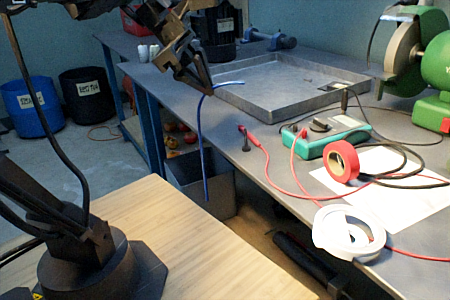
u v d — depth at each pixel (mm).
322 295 1102
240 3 1681
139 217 668
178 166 1518
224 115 805
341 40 1206
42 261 471
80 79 2688
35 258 587
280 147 651
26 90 2518
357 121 651
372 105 802
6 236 1713
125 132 2418
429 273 377
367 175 541
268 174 572
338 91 818
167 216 665
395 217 459
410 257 399
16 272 562
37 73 2855
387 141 625
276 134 701
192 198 1324
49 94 2658
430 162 573
